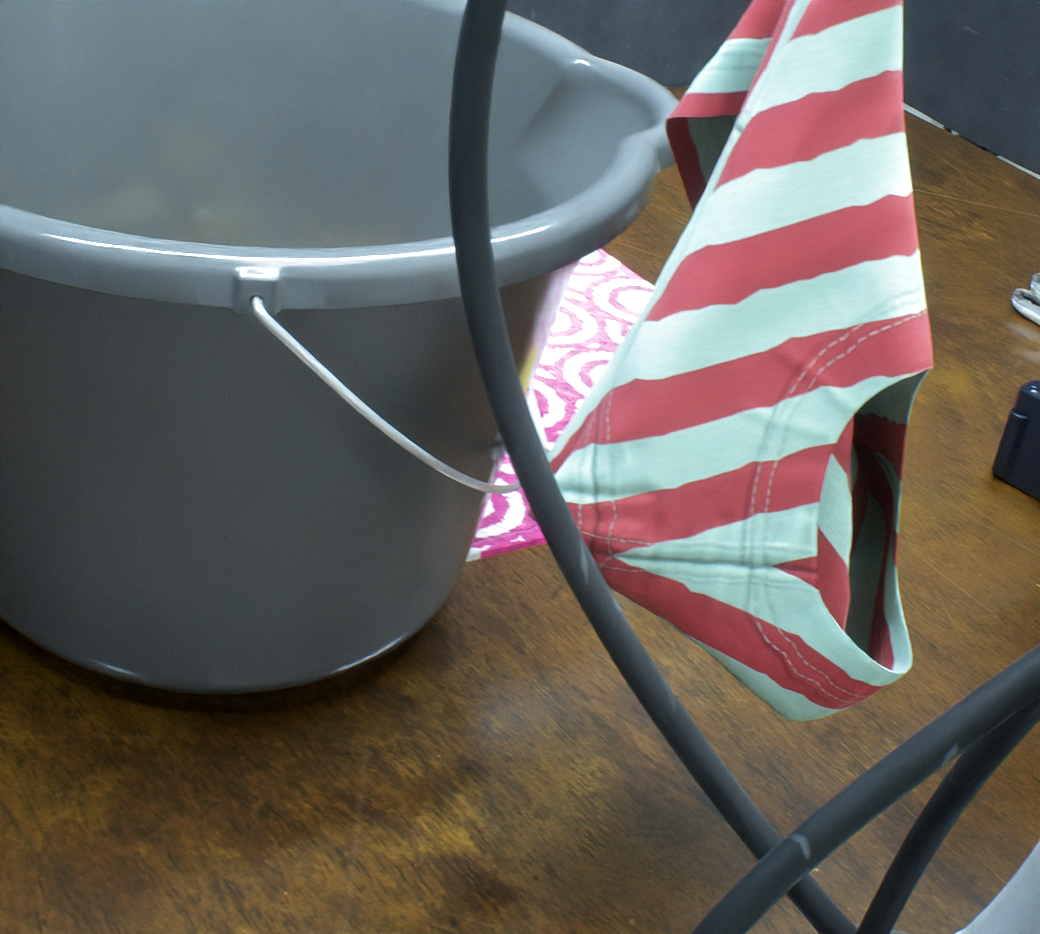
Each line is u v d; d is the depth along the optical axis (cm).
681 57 155.6
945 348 111.7
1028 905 29.5
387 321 58.4
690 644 77.9
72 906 57.9
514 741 70.0
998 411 104.1
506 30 79.3
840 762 71.0
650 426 52.9
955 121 156.3
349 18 83.5
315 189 86.0
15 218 54.3
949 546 88.6
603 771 68.9
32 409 60.5
